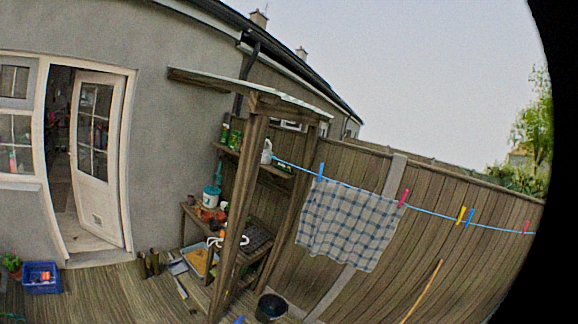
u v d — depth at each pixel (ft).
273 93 2.163
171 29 4.446
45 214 2.651
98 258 4.045
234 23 5.201
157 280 4.283
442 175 1.955
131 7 3.456
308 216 2.064
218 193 5.813
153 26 4.058
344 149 3.617
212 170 6.735
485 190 1.073
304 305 3.548
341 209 1.789
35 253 2.064
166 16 4.217
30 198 2.265
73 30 2.599
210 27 5.003
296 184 4.082
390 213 1.427
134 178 4.613
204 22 4.749
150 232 5.217
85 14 2.677
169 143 5.265
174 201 5.761
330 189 1.866
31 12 1.553
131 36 3.730
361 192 1.665
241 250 3.941
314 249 1.792
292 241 4.281
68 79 16.415
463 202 1.463
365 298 2.447
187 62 5.092
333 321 2.757
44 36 2.075
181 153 5.638
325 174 3.888
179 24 4.564
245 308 3.914
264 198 5.124
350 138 19.244
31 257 1.899
